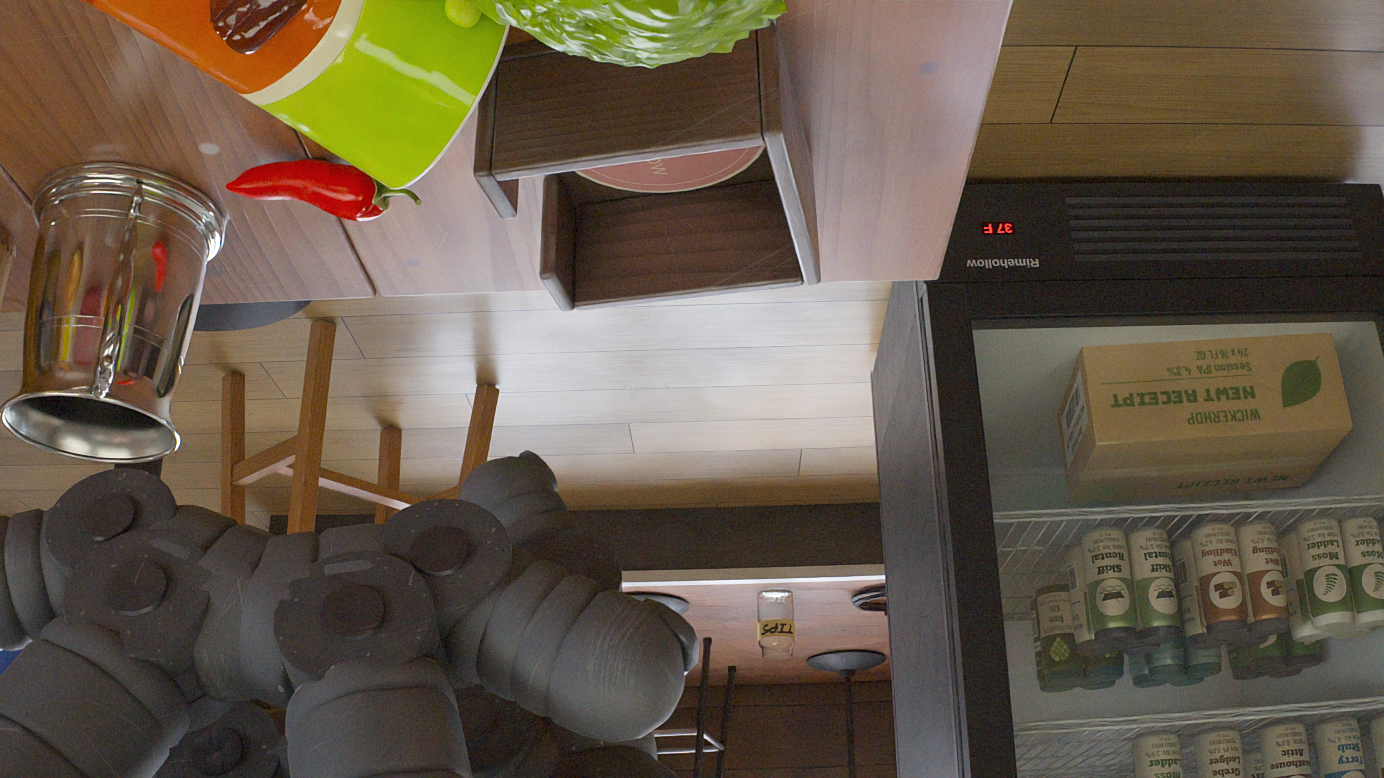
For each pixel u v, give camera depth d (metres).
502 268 0.722
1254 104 1.811
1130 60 1.726
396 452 2.835
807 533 3.344
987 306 1.859
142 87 0.561
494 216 0.672
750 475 3.174
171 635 0.135
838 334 2.486
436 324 2.420
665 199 0.637
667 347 2.526
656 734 3.796
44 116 0.576
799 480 3.213
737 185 0.632
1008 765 1.595
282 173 0.606
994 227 1.923
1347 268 1.879
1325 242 1.896
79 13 0.512
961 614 1.678
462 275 0.728
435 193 0.651
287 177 0.606
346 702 0.130
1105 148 1.921
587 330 2.454
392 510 2.735
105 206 0.610
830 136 0.612
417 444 2.961
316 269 0.717
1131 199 1.936
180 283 0.626
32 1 0.503
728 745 4.445
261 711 0.170
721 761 4.058
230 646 0.138
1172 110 1.830
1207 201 1.933
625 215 0.638
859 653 4.042
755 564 3.315
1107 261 1.895
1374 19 1.626
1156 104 1.817
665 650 0.141
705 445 2.991
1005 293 1.867
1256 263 1.887
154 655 0.135
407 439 2.933
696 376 2.649
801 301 2.362
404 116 0.446
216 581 0.140
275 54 0.425
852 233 0.693
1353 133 1.871
